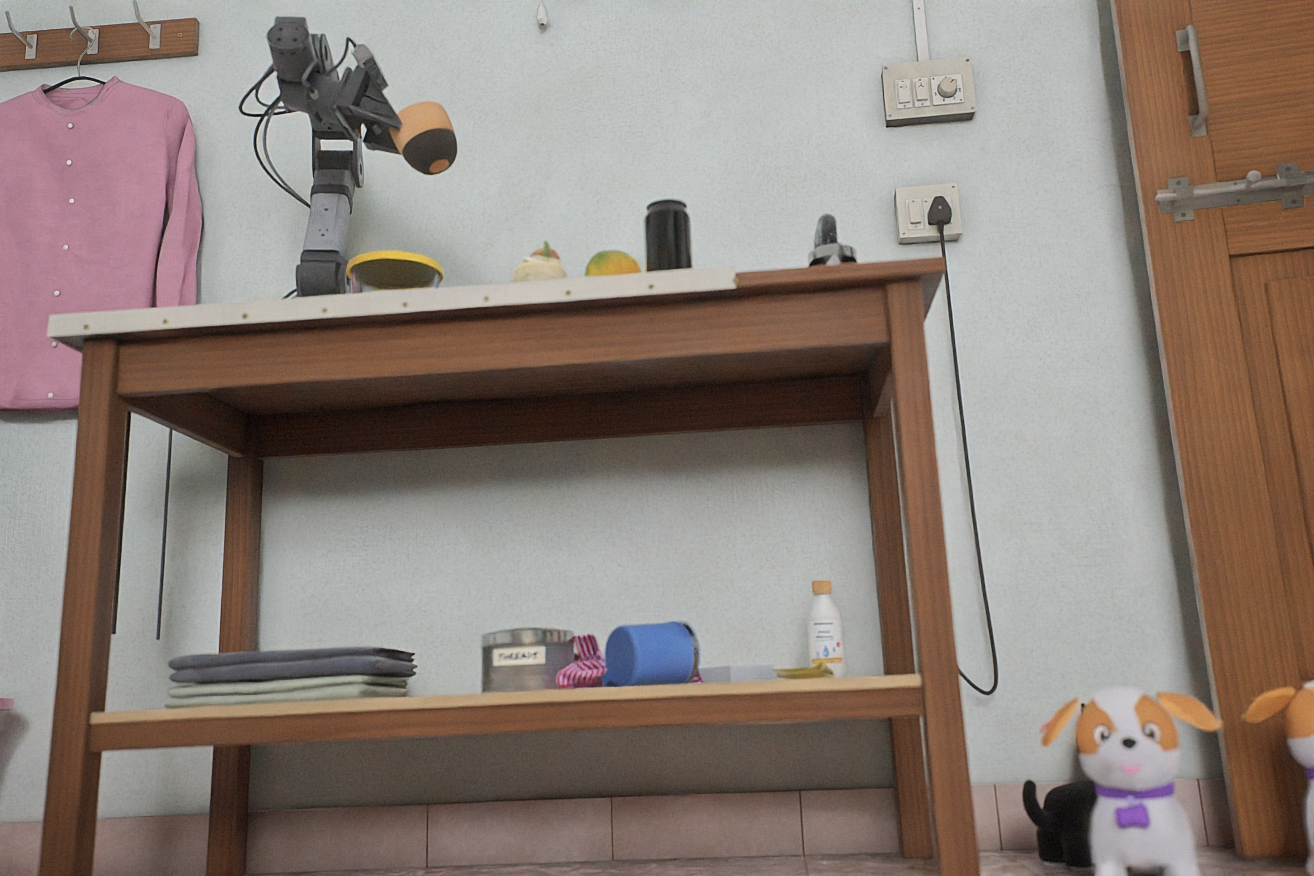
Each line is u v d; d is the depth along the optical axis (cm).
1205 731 177.1
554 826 182.4
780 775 181.7
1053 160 200.2
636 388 190.9
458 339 151.5
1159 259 175.7
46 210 210.4
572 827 182.1
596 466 196.0
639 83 211.5
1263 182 172.9
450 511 196.8
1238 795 157.9
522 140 211.3
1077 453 188.5
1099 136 200.4
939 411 192.3
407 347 152.0
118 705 194.9
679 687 138.3
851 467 191.6
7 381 203.5
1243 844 156.6
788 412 188.2
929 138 203.4
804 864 168.3
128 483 203.7
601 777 184.4
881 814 178.0
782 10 212.0
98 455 151.4
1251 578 163.4
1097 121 201.0
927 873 155.8
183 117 213.0
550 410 192.4
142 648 196.7
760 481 192.6
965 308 195.8
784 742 182.8
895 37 208.5
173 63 222.2
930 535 138.4
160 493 202.7
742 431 194.9
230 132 217.6
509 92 213.8
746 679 158.7
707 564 190.4
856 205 202.0
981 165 201.3
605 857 180.6
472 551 194.8
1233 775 158.6
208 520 200.7
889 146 203.9
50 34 224.1
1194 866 128.0
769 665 161.0
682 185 206.1
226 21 223.2
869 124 205.2
